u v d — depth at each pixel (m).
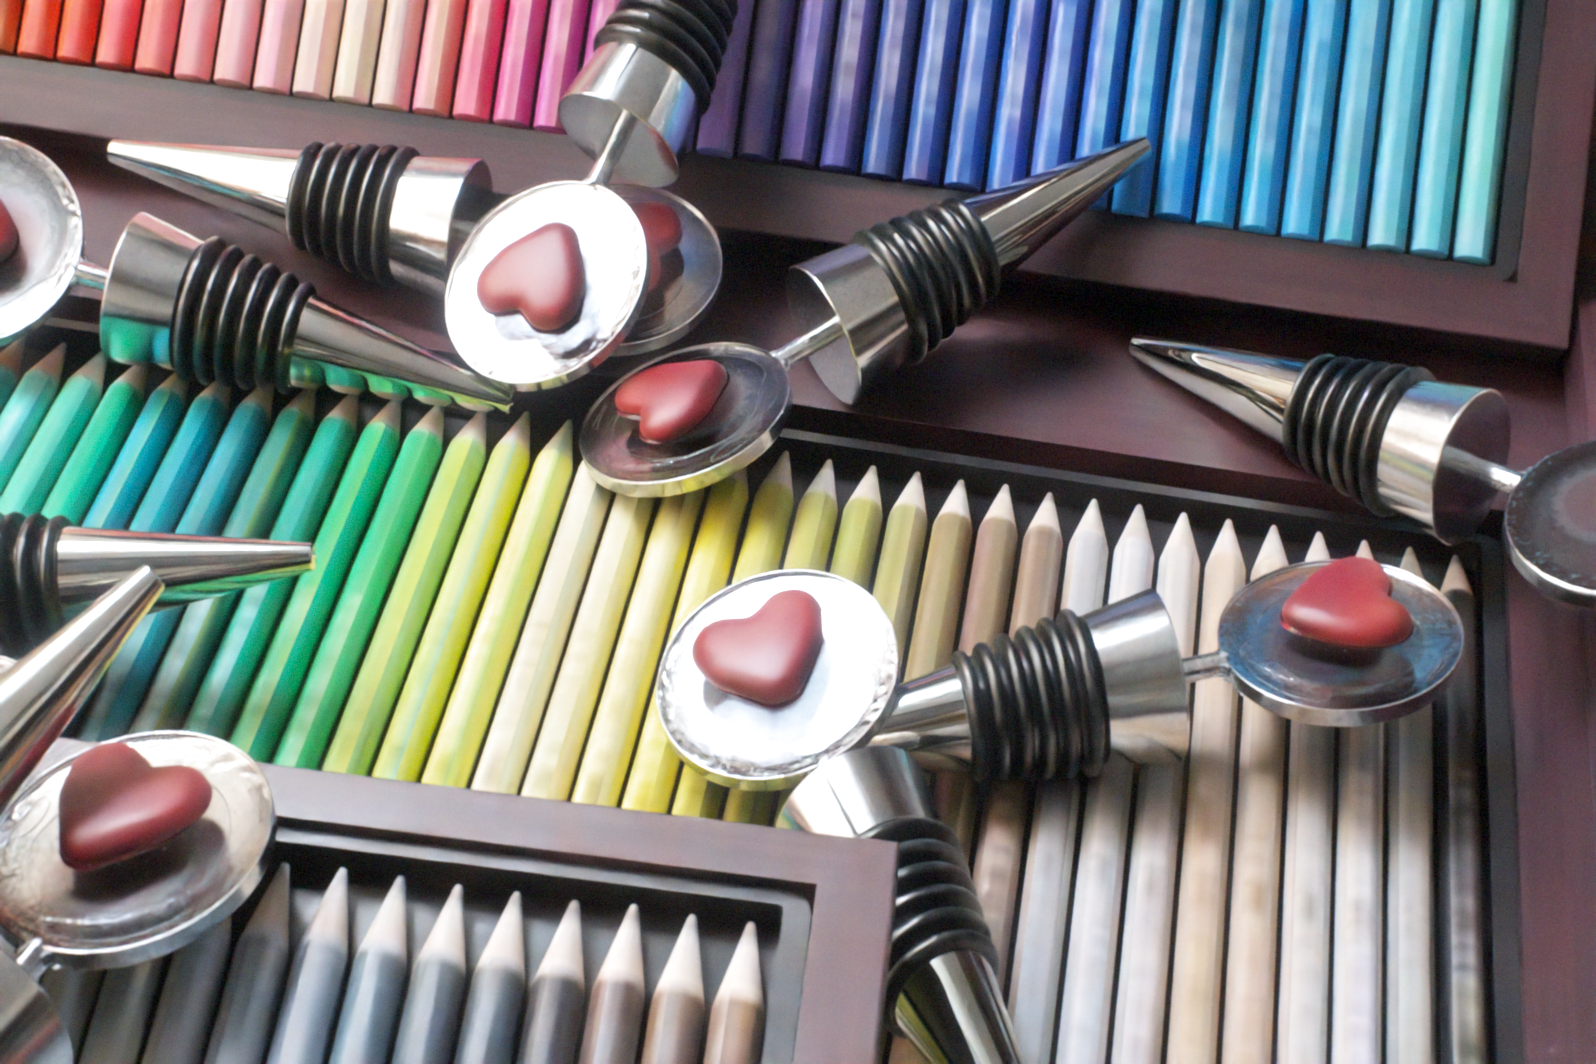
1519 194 0.545
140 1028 0.381
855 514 0.512
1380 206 0.546
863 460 0.529
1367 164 0.548
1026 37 0.555
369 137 0.563
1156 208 0.551
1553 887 0.452
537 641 0.483
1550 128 0.544
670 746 0.467
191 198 0.572
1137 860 0.454
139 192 0.573
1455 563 0.513
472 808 0.399
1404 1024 0.431
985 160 0.558
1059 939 0.442
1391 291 0.543
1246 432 0.533
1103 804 0.462
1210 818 0.460
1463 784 0.469
